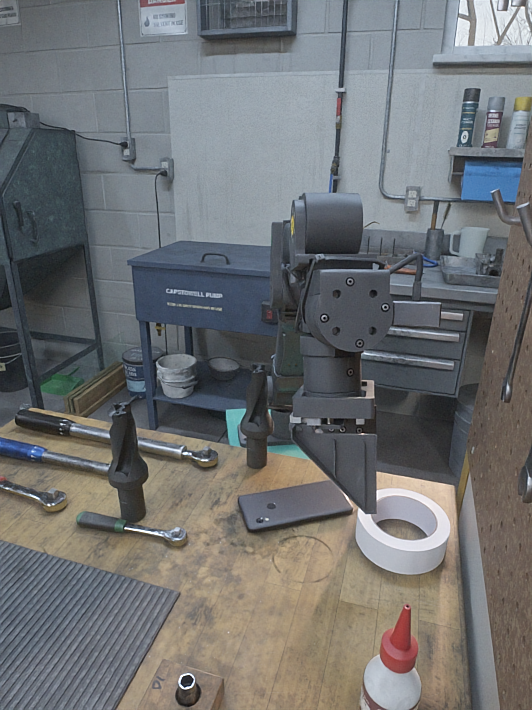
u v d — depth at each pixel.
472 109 1.915
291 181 2.365
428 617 0.496
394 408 2.668
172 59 2.310
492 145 1.949
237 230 2.541
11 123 2.324
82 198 2.653
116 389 2.841
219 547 0.583
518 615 0.293
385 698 0.366
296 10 2.069
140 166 2.565
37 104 2.600
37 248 2.363
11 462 0.733
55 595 0.510
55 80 2.519
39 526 0.610
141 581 0.531
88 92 2.496
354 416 0.420
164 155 2.504
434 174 2.170
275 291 0.668
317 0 2.045
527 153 0.439
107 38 2.359
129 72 2.393
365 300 0.367
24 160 2.208
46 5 2.386
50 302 3.087
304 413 0.429
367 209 2.312
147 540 0.592
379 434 2.478
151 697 0.398
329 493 0.664
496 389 0.450
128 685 0.426
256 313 2.054
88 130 2.572
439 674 0.440
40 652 0.451
